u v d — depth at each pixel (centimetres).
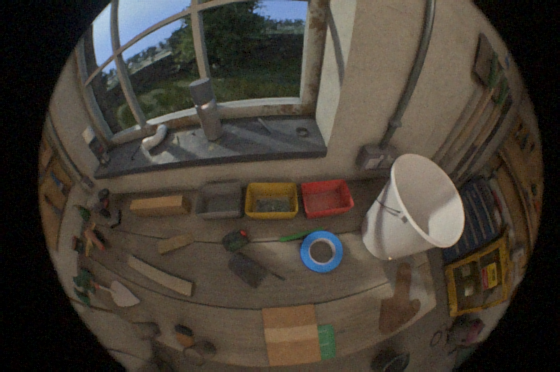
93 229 33.0
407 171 40.3
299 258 43.8
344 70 28.6
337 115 38.2
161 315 24.9
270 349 24.8
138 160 41.8
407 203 47.7
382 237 35.9
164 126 48.3
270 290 37.4
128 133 46.8
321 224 50.9
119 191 50.2
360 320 30.6
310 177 58.8
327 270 39.5
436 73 24.7
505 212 42.1
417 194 43.0
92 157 34.0
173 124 51.9
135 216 45.6
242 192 57.3
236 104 53.9
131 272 30.7
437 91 29.6
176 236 43.1
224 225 49.0
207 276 37.8
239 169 50.8
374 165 50.8
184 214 49.4
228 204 52.6
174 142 47.5
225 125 53.1
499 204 51.6
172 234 44.4
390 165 51.2
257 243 46.2
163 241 40.2
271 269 41.4
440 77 25.4
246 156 44.5
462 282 73.8
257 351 24.3
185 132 51.1
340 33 25.2
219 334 26.4
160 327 21.5
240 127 52.2
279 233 48.6
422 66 24.3
